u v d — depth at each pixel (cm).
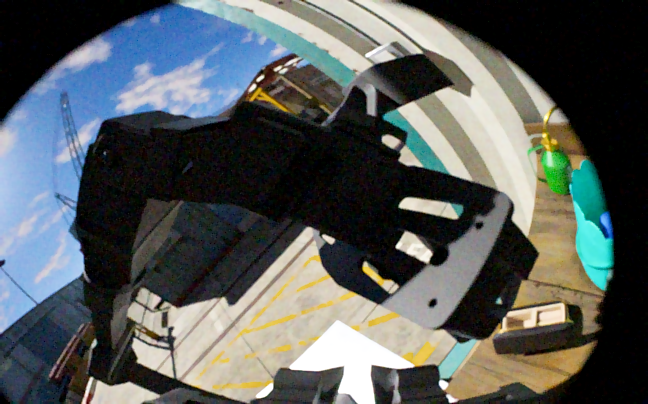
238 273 406.7
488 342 25.1
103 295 14.0
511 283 8.8
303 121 7.8
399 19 23.0
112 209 9.7
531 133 29.4
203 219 519.4
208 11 36.4
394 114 60.4
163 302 693.1
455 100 42.7
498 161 51.0
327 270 12.8
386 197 10.0
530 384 15.3
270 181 8.0
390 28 29.0
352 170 9.6
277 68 578.3
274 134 6.9
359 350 55.8
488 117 38.7
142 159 7.5
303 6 29.8
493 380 20.3
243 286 354.0
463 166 61.3
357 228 10.4
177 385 33.3
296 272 279.5
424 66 7.0
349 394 47.4
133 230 10.4
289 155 7.3
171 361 340.7
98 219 10.1
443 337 112.9
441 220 6.6
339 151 9.3
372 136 9.1
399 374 9.4
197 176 8.0
